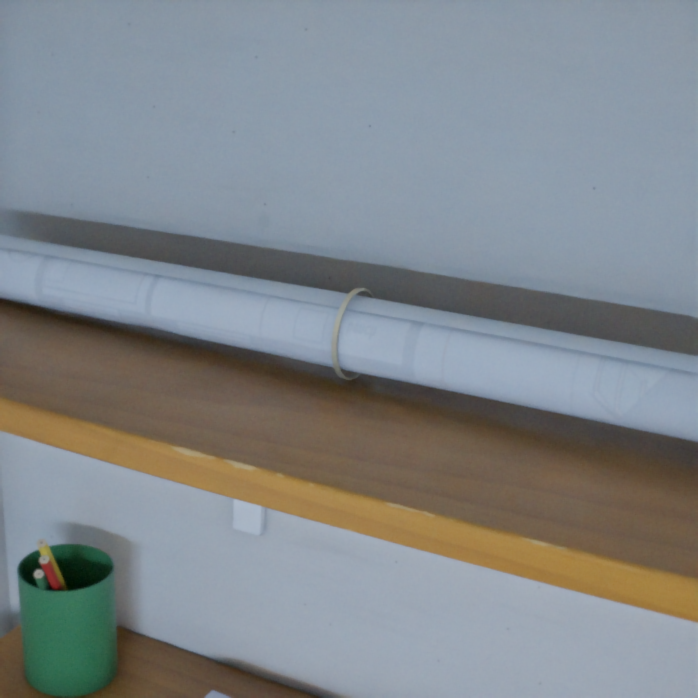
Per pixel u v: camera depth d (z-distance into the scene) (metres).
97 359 0.640
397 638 0.832
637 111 0.653
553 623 0.772
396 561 0.813
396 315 0.598
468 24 0.682
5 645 0.911
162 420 0.563
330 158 0.747
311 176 0.757
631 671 0.756
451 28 0.687
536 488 0.514
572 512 0.492
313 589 0.852
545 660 0.782
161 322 0.658
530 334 0.571
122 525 0.919
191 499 0.879
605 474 0.532
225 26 0.753
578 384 0.552
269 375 0.632
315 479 0.510
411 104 0.713
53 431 0.566
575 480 0.524
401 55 0.706
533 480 0.521
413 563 0.807
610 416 0.552
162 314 0.653
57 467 0.933
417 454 0.542
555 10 0.657
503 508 0.493
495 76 0.684
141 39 0.785
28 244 0.707
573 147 0.676
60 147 0.841
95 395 0.589
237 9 0.746
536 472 0.530
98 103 0.815
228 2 0.748
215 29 0.757
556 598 0.765
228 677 0.893
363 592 0.833
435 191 0.722
